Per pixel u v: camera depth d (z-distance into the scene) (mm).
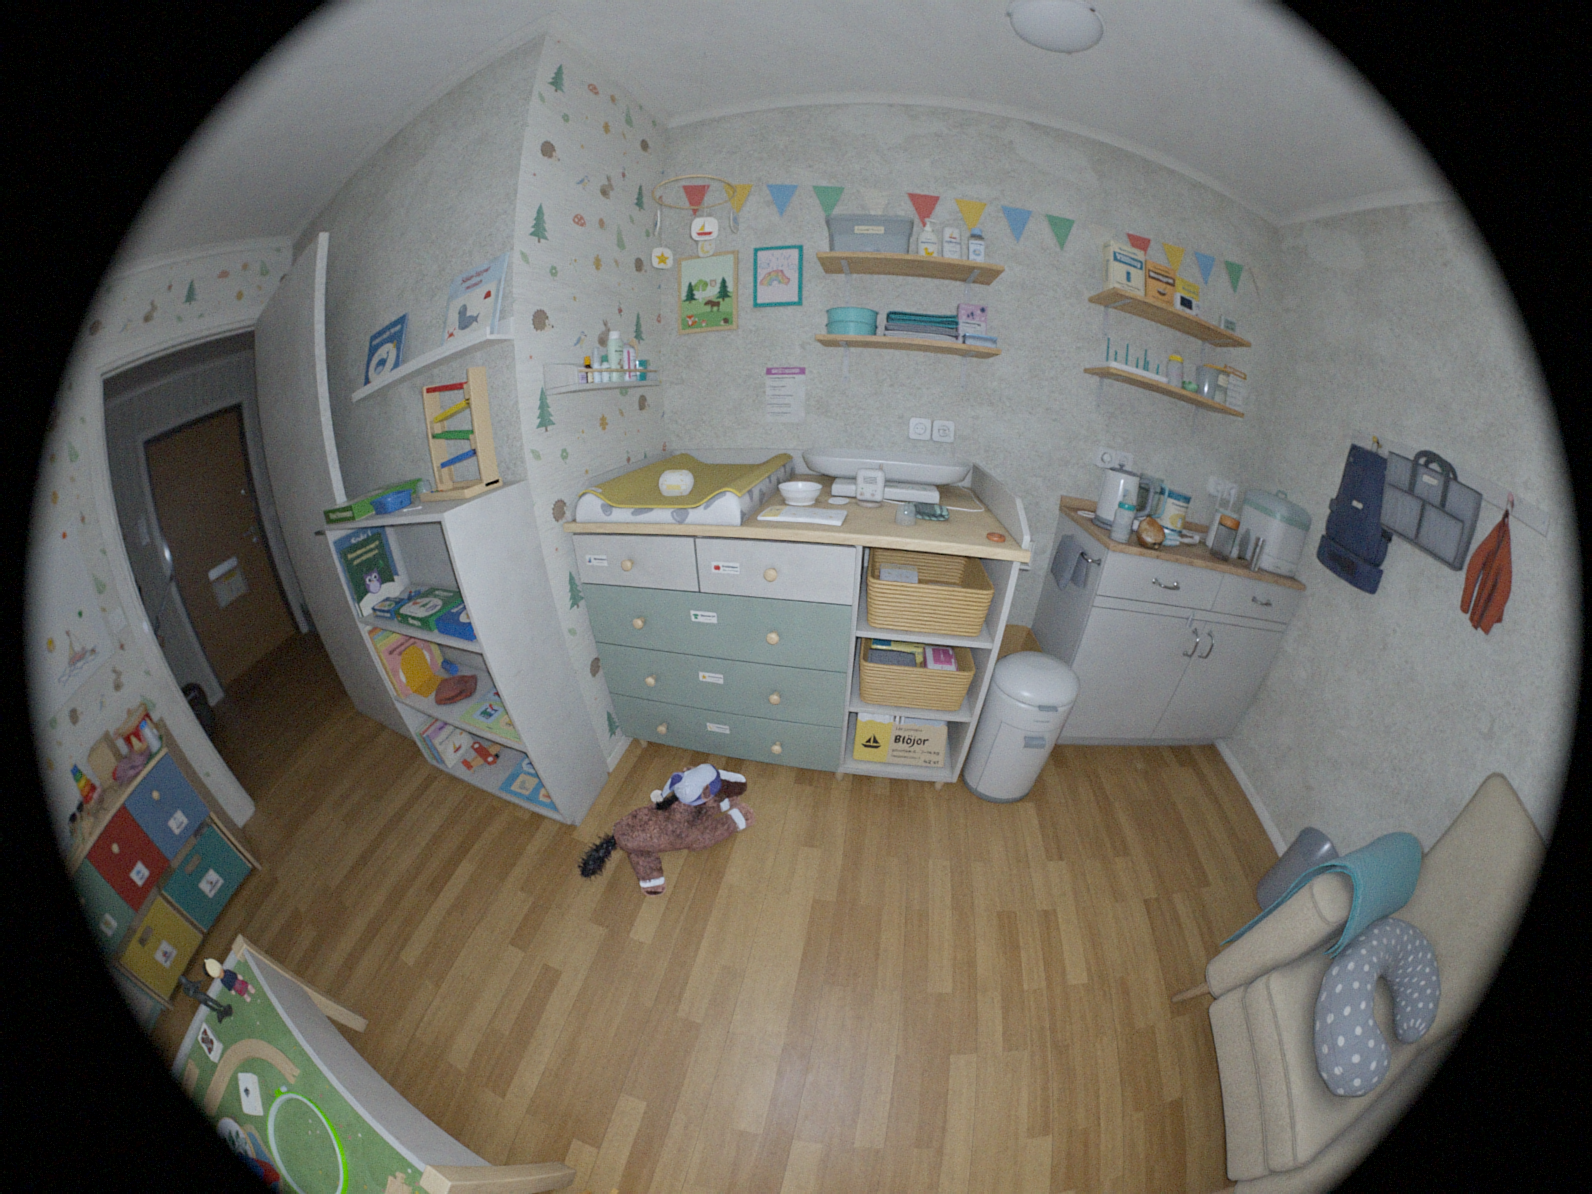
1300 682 948
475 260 651
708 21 397
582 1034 645
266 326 531
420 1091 334
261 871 589
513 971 745
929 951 901
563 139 580
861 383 1412
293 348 586
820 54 583
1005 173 900
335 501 844
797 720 1271
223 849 440
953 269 1041
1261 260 699
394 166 439
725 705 1293
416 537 1070
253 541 1578
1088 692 1346
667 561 1088
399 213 544
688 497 1097
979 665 1177
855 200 1068
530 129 470
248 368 1054
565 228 764
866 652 1414
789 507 1098
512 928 857
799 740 1311
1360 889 240
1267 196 454
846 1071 630
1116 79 362
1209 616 1112
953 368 1325
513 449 899
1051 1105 462
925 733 1289
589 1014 698
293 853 739
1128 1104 387
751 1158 428
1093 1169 263
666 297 1339
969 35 399
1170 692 1280
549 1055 571
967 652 1230
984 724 1272
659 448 1591
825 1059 659
